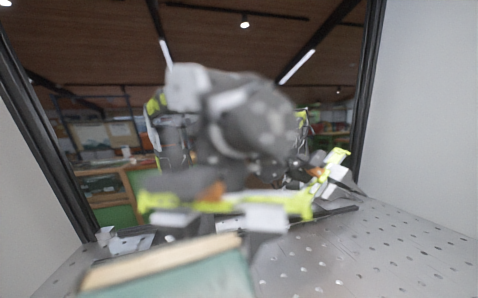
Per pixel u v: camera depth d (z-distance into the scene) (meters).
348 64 3.816
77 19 2.004
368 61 0.571
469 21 0.381
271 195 0.165
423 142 0.498
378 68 0.580
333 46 3.076
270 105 0.115
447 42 0.418
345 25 2.531
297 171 0.303
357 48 3.220
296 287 0.334
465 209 0.440
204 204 0.151
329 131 4.260
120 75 3.287
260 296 0.321
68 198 0.461
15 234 0.341
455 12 0.398
